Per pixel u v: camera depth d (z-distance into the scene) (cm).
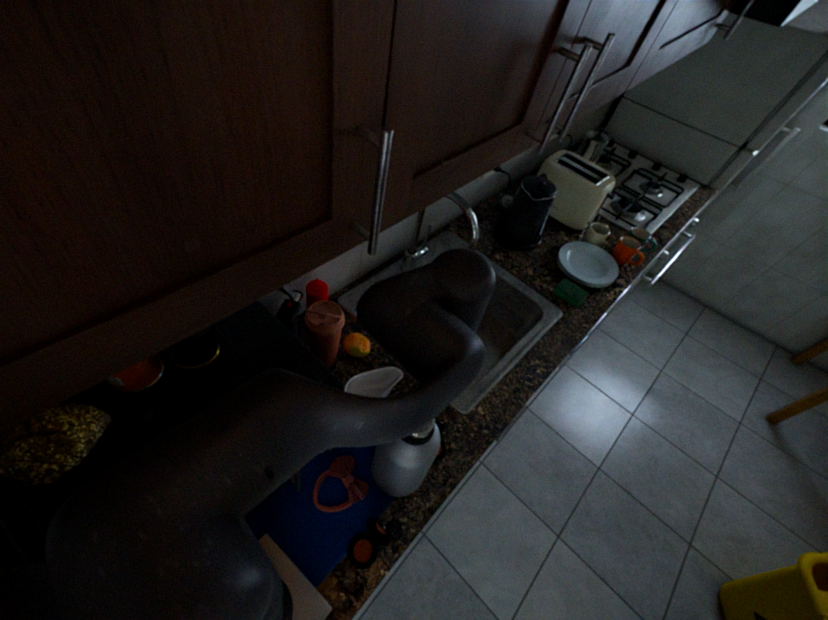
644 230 165.5
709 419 239.2
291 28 35.5
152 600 25.7
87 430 68.3
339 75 40.4
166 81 31.3
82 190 31.8
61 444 66.3
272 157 41.2
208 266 43.8
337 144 45.3
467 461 105.0
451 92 56.2
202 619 25.7
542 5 60.2
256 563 29.1
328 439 35.5
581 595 176.3
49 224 31.8
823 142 227.5
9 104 26.9
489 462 201.5
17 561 84.0
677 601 182.3
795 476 227.4
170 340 45.3
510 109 71.2
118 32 28.2
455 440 107.8
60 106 28.3
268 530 89.4
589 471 207.9
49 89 27.6
